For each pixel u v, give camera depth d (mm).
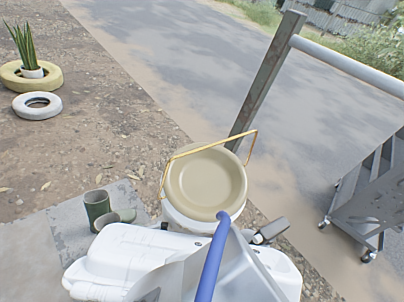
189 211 213
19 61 2219
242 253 89
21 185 1394
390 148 1762
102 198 1179
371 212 1465
